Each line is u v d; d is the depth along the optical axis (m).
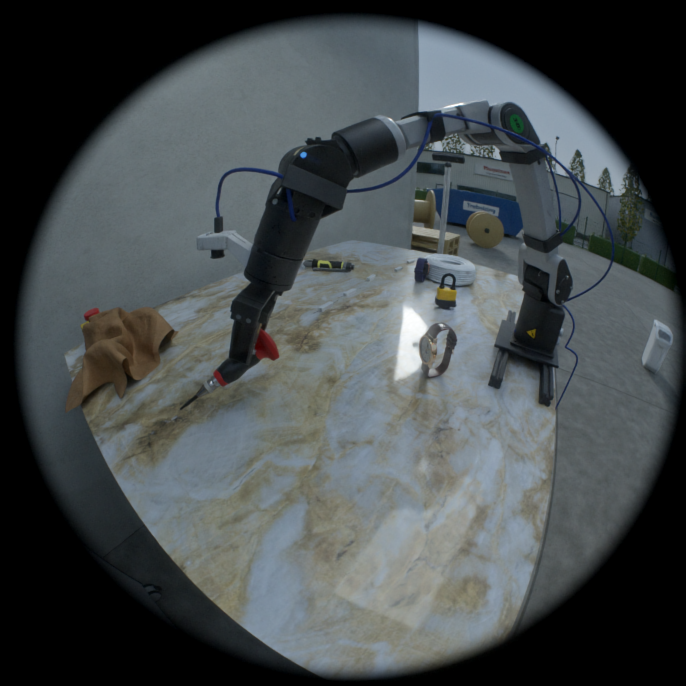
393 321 0.598
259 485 0.268
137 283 0.650
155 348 0.429
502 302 0.738
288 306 0.647
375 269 0.918
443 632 0.137
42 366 0.429
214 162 0.710
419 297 0.723
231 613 0.146
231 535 0.214
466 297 0.747
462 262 0.865
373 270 0.908
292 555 0.205
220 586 0.167
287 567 0.194
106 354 0.335
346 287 0.762
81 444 0.560
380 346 0.512
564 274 0.383
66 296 0.464
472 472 0.286
